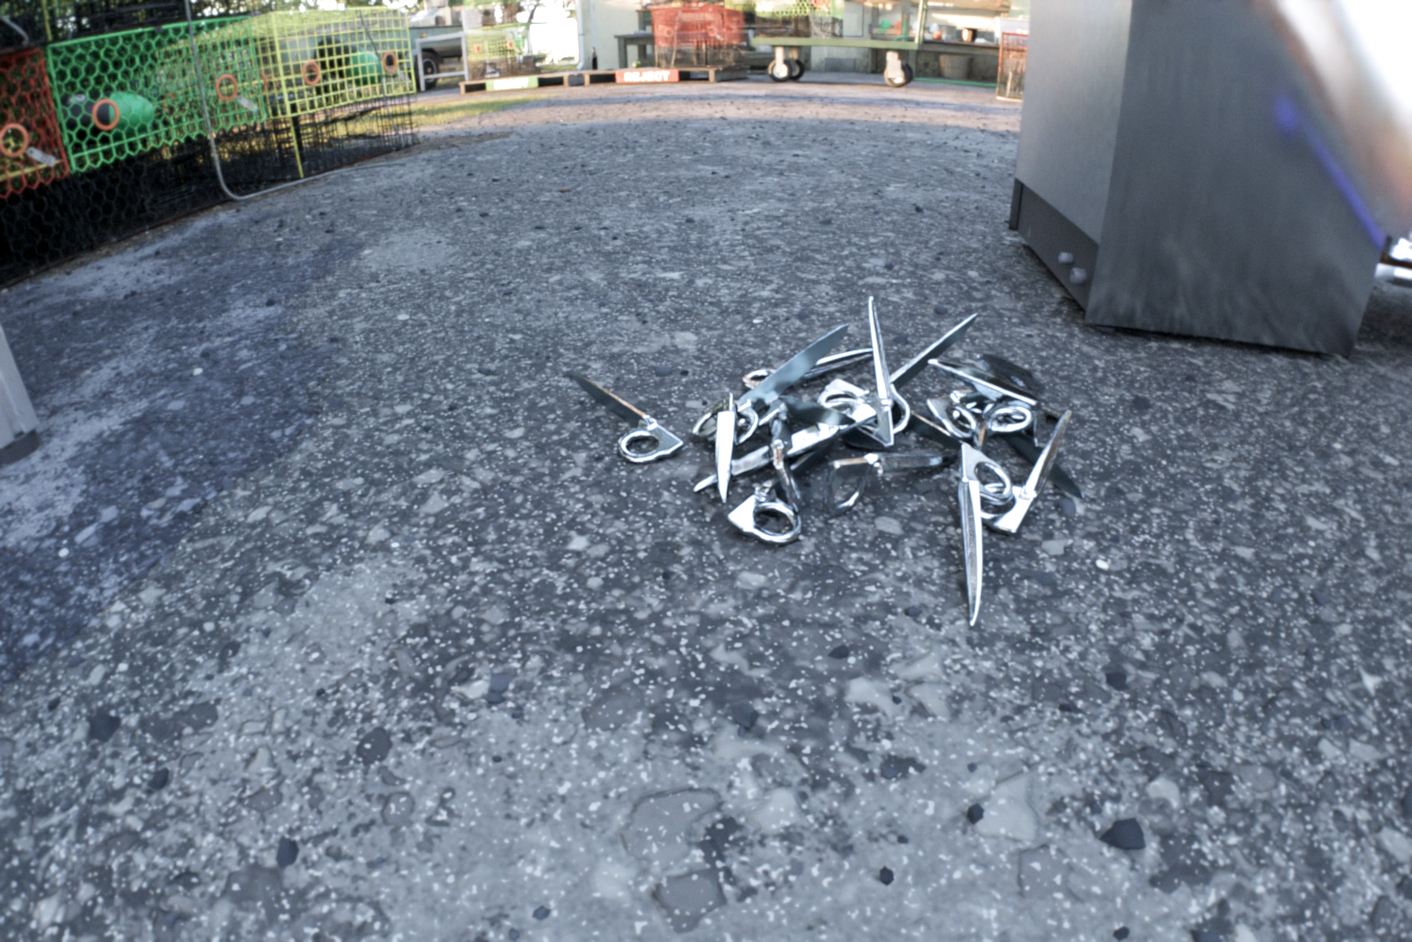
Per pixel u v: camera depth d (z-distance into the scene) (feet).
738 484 1.534
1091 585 1.204
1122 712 0.953
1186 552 1.259
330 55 6.875
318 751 0.943
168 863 0.753
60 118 4.130
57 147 4.121
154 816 0.812
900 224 3.541
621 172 5.076
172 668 1.065
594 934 0.729
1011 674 1.044
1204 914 0.659
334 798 0.876
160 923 0.676
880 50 28.734
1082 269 2.306
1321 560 1.193
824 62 29.868
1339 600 1.088
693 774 0.926
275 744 0.948
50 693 0.982
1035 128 2.767
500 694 1.047
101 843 0.758
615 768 0.937
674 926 0.737
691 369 2.041
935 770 0.907
